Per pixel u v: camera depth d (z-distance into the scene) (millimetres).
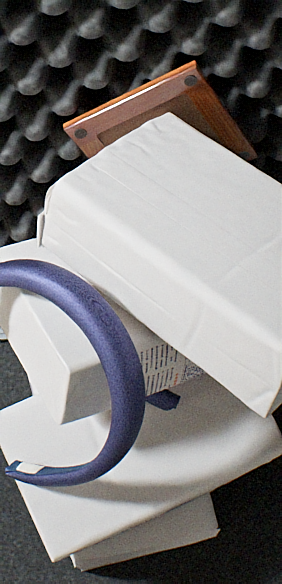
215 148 717
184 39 723
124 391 635
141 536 785
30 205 865
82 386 665
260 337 586
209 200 672
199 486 721
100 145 777
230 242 642
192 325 627
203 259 629
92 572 840
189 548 845
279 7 710
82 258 689
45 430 745
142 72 759
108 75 748
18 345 737
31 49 757
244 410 746
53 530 709
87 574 839
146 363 682
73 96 762
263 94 754
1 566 846
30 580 839
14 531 861
